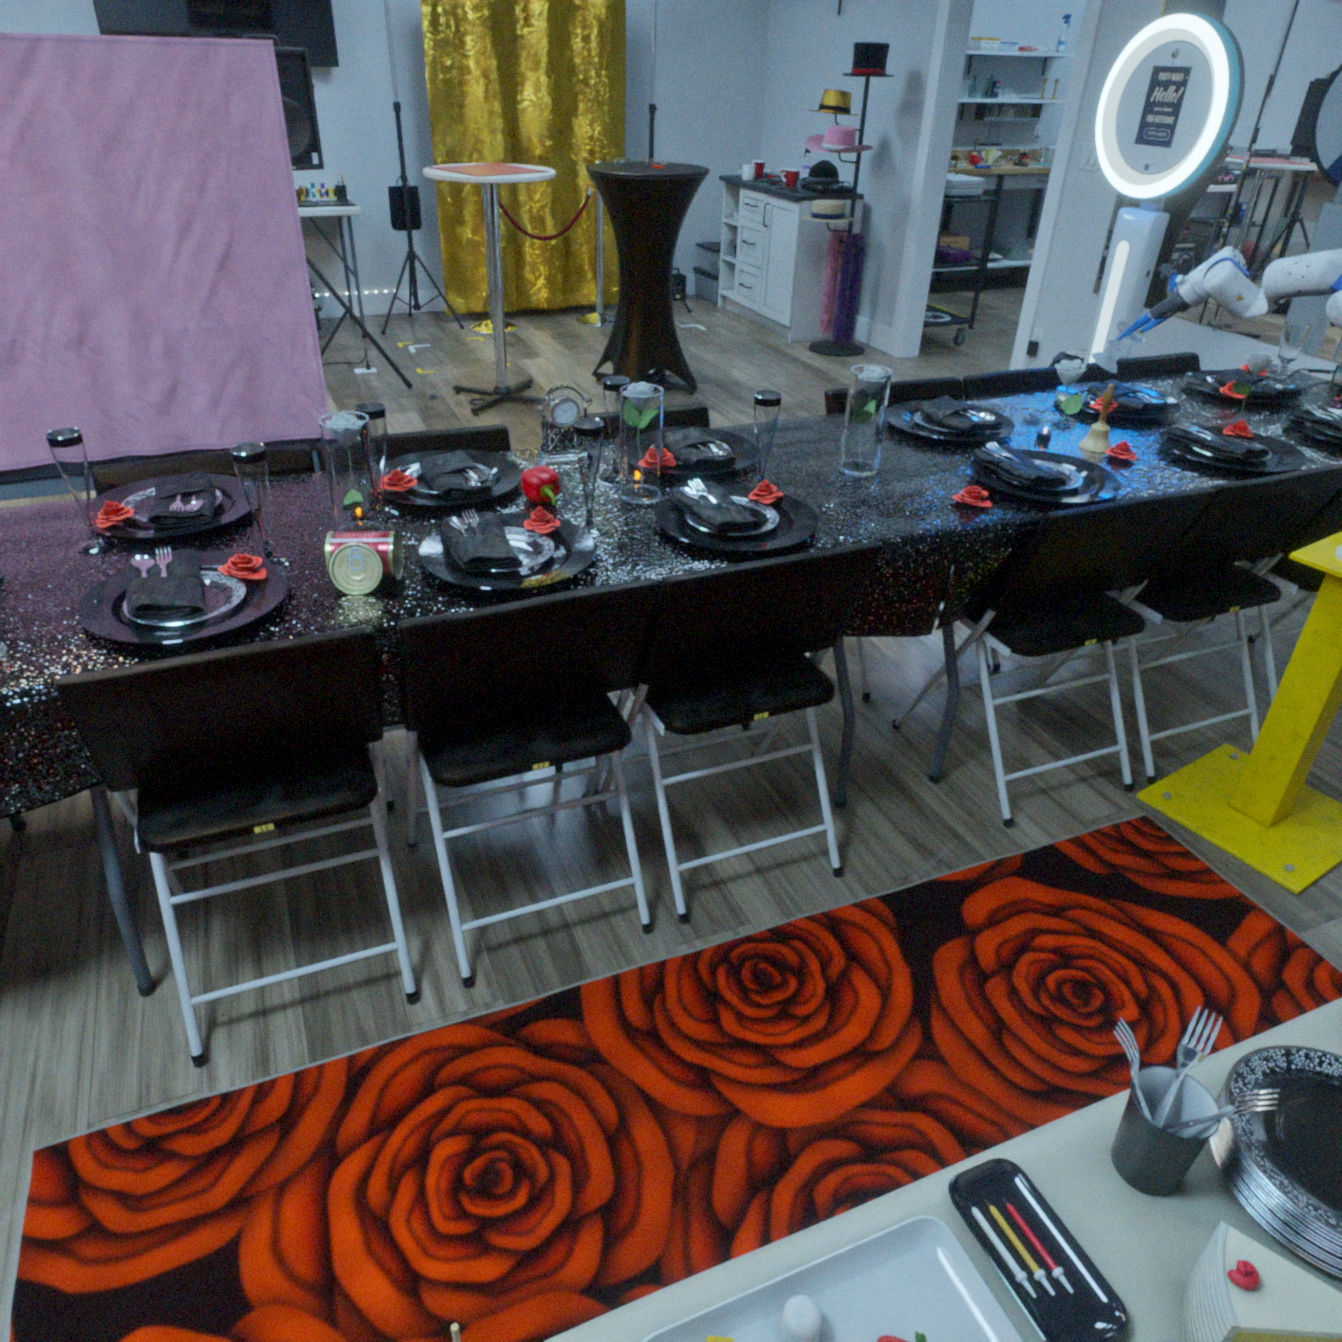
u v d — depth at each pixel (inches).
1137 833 93.65
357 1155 64.96
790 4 253.94
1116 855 91.15
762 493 82.10
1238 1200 33.10
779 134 269.76
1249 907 85.80
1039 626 91.78
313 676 62.39
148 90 79.25
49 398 87.53
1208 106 130.68
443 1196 62.80
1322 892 88.16
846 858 90.34
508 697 71.90
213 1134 65.84
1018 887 87.34
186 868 87.16
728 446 95.38
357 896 84.83
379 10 230.45
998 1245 31.29
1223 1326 27.08
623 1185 63.70
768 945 80.82
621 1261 59.72
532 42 231.90
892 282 236.42
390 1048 71.69
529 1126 67.00
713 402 205.22
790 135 264.93
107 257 83.68
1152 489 89.59
